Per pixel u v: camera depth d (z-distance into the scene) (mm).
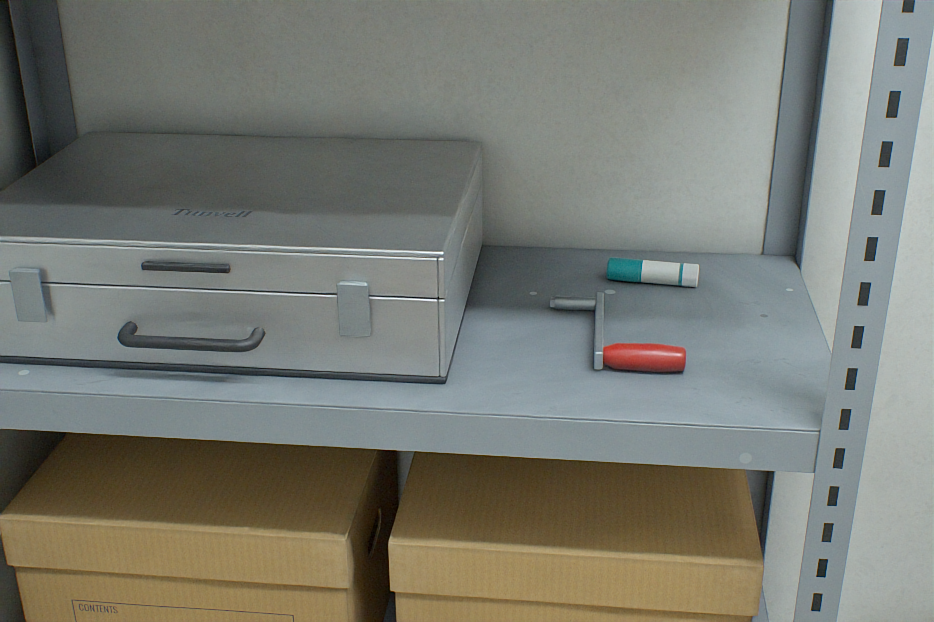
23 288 1038
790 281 1248
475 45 1261
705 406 1004
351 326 1017
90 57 1317
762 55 1230
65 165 1215
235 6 1273
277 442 1032
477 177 1244
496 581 1123
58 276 1040
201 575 1162
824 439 965
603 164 1301
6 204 1106
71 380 1056
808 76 1230
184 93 1322
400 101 1297
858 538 1472
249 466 1244
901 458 1416
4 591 1347
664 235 1329
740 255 1316
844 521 996
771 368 1067
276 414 1020
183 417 1032
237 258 1012
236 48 1293
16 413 1051
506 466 1240
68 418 1047
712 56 1237
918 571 1483
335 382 1049
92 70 1323
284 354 1047
